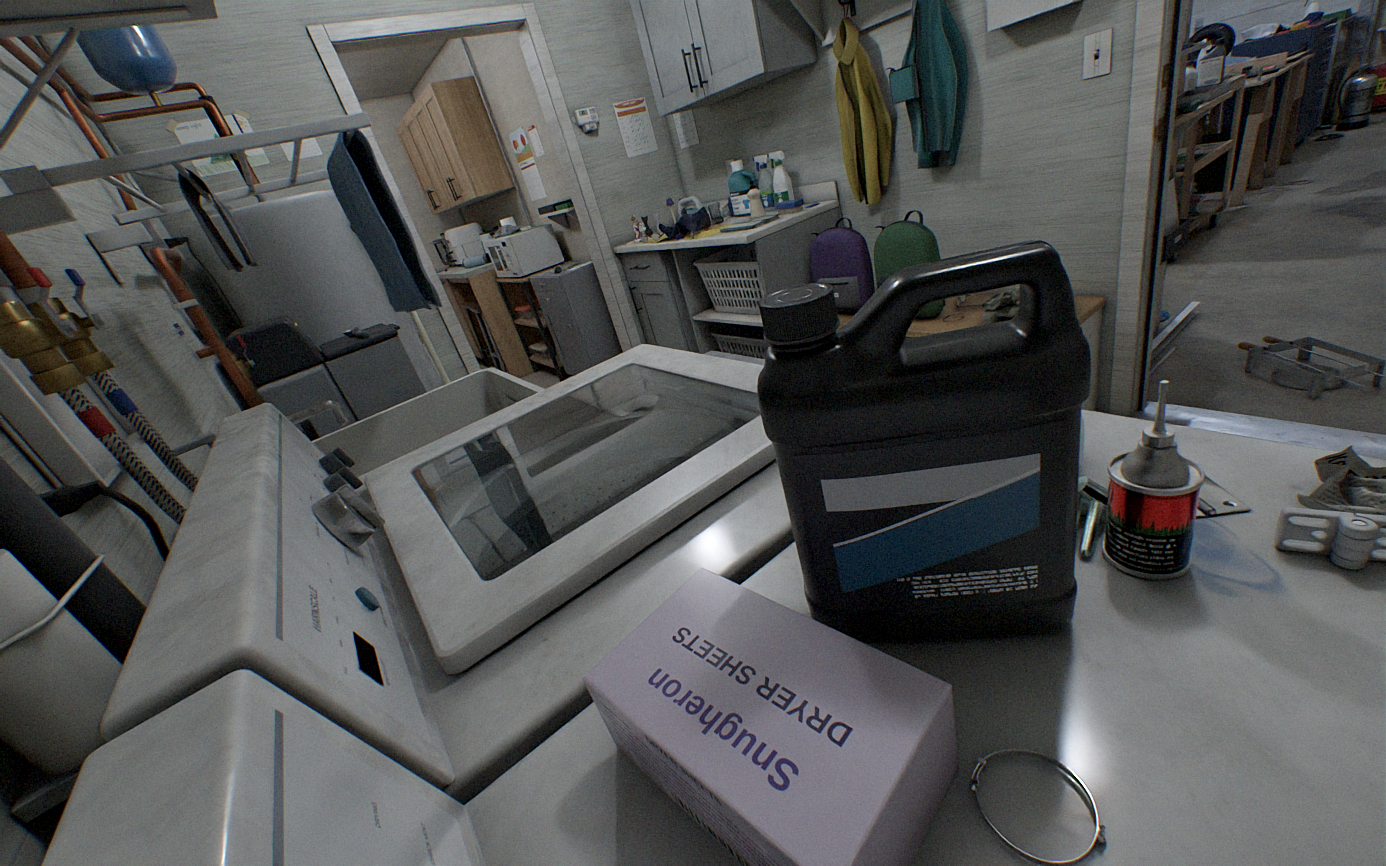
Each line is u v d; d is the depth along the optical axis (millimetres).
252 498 455
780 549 498
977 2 1806
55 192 685
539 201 4042
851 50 2096
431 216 5452
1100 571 371
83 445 602
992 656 337
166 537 691
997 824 261
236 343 1539
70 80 1591
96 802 205
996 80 1863
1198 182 4221
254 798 200
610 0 2914
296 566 402
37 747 321
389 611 514
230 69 2125
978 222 2119
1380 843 223
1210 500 397
